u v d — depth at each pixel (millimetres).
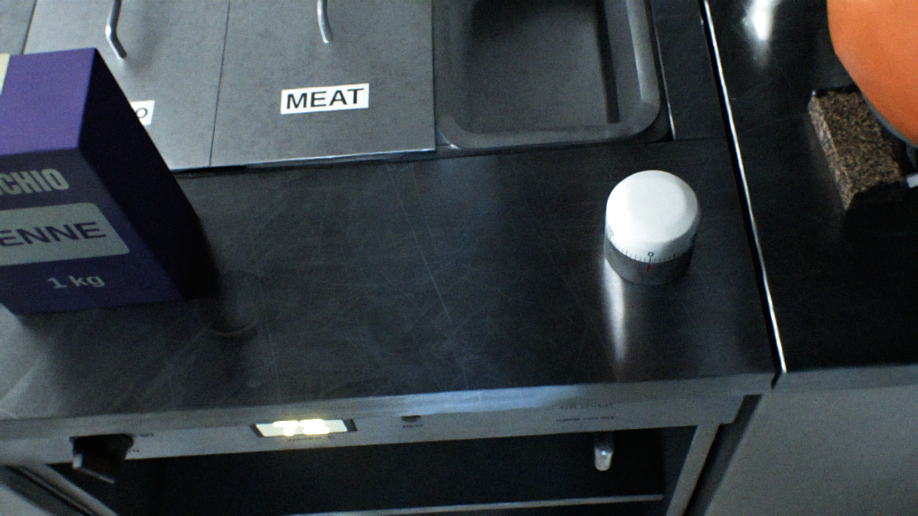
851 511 993
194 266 712
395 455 1129
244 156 750
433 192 728
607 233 658
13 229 605
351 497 1108
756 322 654
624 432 1120
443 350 662
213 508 1114
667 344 651
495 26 996
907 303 652
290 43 806
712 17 792
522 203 717
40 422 667
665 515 1085
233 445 784
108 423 673
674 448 979
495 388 645
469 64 971
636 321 661
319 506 1106
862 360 634
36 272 651
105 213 596
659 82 763
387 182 736
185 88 790
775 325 652
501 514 1325
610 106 927
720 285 670
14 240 616
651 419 764
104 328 692
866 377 646
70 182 566
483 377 650
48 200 580
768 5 793
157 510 1114
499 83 958
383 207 725
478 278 688
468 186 728
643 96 752
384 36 801
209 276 707
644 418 762
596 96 940
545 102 942
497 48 981
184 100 784
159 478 1127
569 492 1091
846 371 636
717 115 742
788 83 752
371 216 722
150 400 661
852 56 229
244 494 1120
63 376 676
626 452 1108
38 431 681
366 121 758
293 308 688
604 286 677
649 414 754
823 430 776
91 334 691
